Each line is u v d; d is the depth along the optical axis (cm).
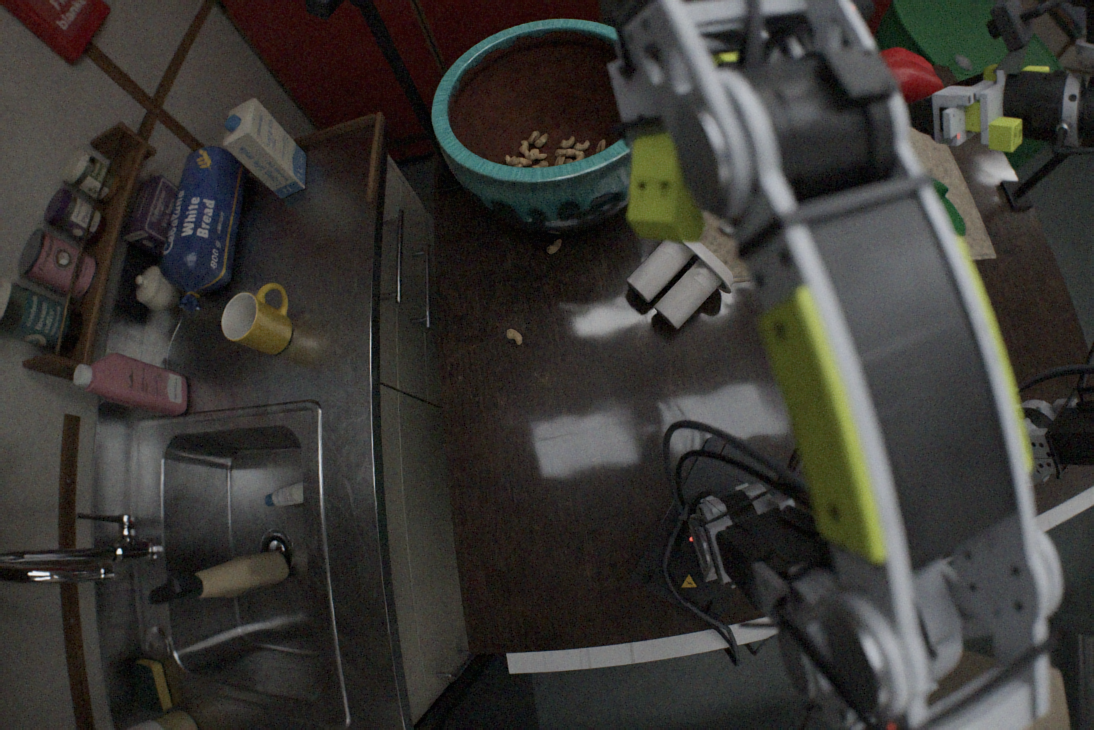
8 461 41.7
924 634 13.8
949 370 11.3
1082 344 50.7
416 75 141.2
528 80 64.9
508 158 69.1
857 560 12.2
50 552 41.0
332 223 75.4
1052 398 49.5
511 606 53.2
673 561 51.7
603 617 51.5
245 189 82.2
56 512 48.4
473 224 70.7
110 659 48.0
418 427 89.7
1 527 37.8
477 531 56.7
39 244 46.2
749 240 15.0
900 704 9.0
